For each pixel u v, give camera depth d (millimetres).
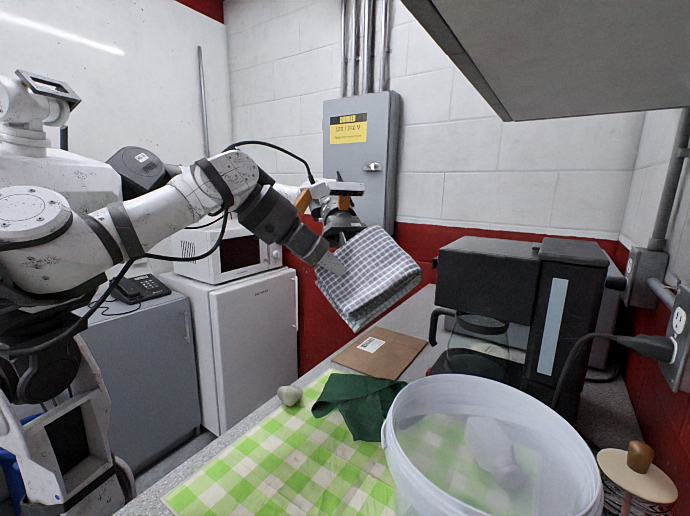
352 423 565
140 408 1402
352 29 1401
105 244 374
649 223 741
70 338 634
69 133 1356
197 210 460
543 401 530
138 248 392
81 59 1355
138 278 1561
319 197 564
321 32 1532
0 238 305
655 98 452
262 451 517
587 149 1054
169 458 1559
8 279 377
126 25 1471
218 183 459
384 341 880
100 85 1421
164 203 430
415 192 1411
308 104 1650
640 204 849
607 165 1033
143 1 1514
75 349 679
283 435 550
